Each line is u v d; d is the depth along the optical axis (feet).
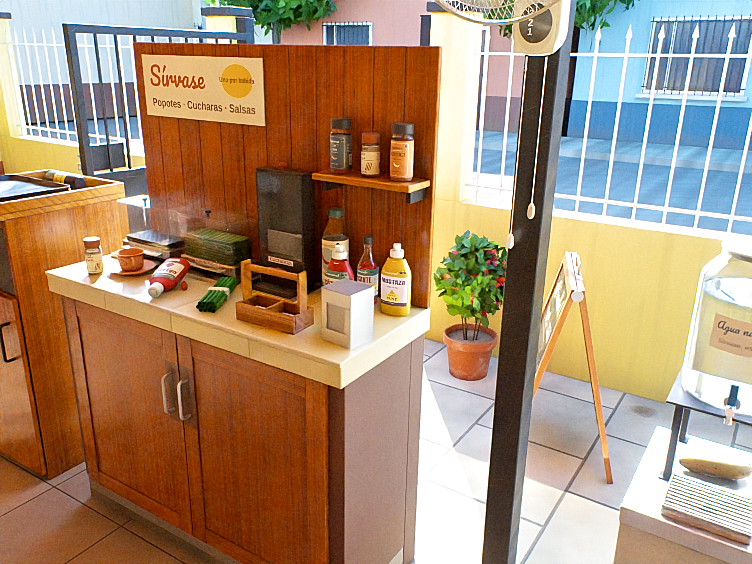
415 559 7.229
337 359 5.204
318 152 6.463
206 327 5.915
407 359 6.170
